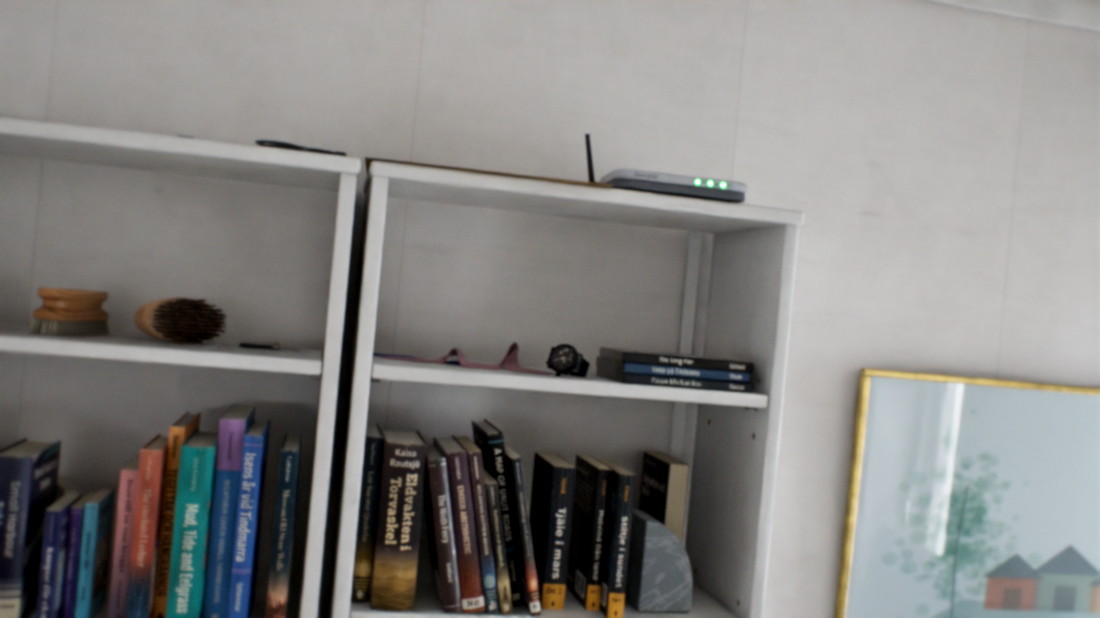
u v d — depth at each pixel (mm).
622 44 1688
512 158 1655
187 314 1431
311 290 1595
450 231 1637
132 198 1539
